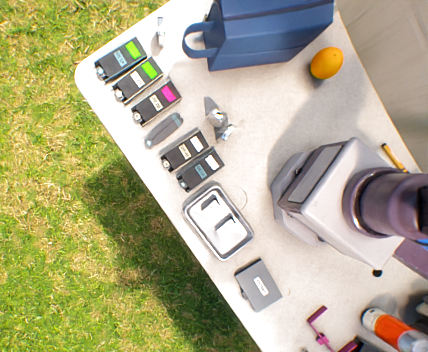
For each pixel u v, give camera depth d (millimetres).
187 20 589
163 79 599
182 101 608
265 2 454
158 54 592
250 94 619
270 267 670
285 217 610
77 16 1241
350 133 650
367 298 704
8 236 1324
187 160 606
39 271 1356
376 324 658
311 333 701
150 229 1381
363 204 441
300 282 682
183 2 584
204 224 638
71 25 1243
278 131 634
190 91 607
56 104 1276
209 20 528
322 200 476
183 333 1444
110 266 1384
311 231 619
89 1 1239
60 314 1380
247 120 625
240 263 662
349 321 707
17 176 1297
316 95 633
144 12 1264
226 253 648
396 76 753
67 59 1258
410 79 735
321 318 698
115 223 1344
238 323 1461
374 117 651
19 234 1315
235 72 611
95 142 1307
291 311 688
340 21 619
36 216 1325
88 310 1400
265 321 685
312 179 513
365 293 702
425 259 506
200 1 587
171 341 1459
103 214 1352
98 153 1318
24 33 1230
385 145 651
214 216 638
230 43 473
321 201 476
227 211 640
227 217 641
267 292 659
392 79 764
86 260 1370
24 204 1314
